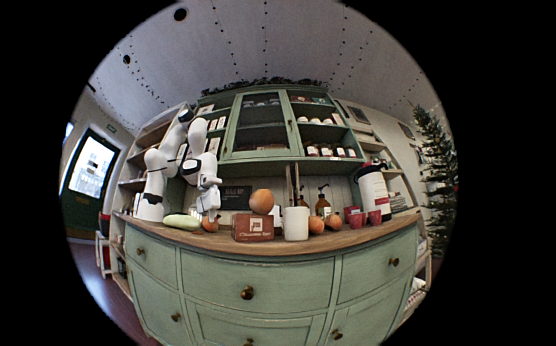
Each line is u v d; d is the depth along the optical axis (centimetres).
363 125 88.0
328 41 40.7
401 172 46.5
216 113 82.7
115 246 41.5
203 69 77.8
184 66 67.2
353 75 66.7
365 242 19.8
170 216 34.8
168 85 82.9
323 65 69.3
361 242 18.7
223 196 76.4
